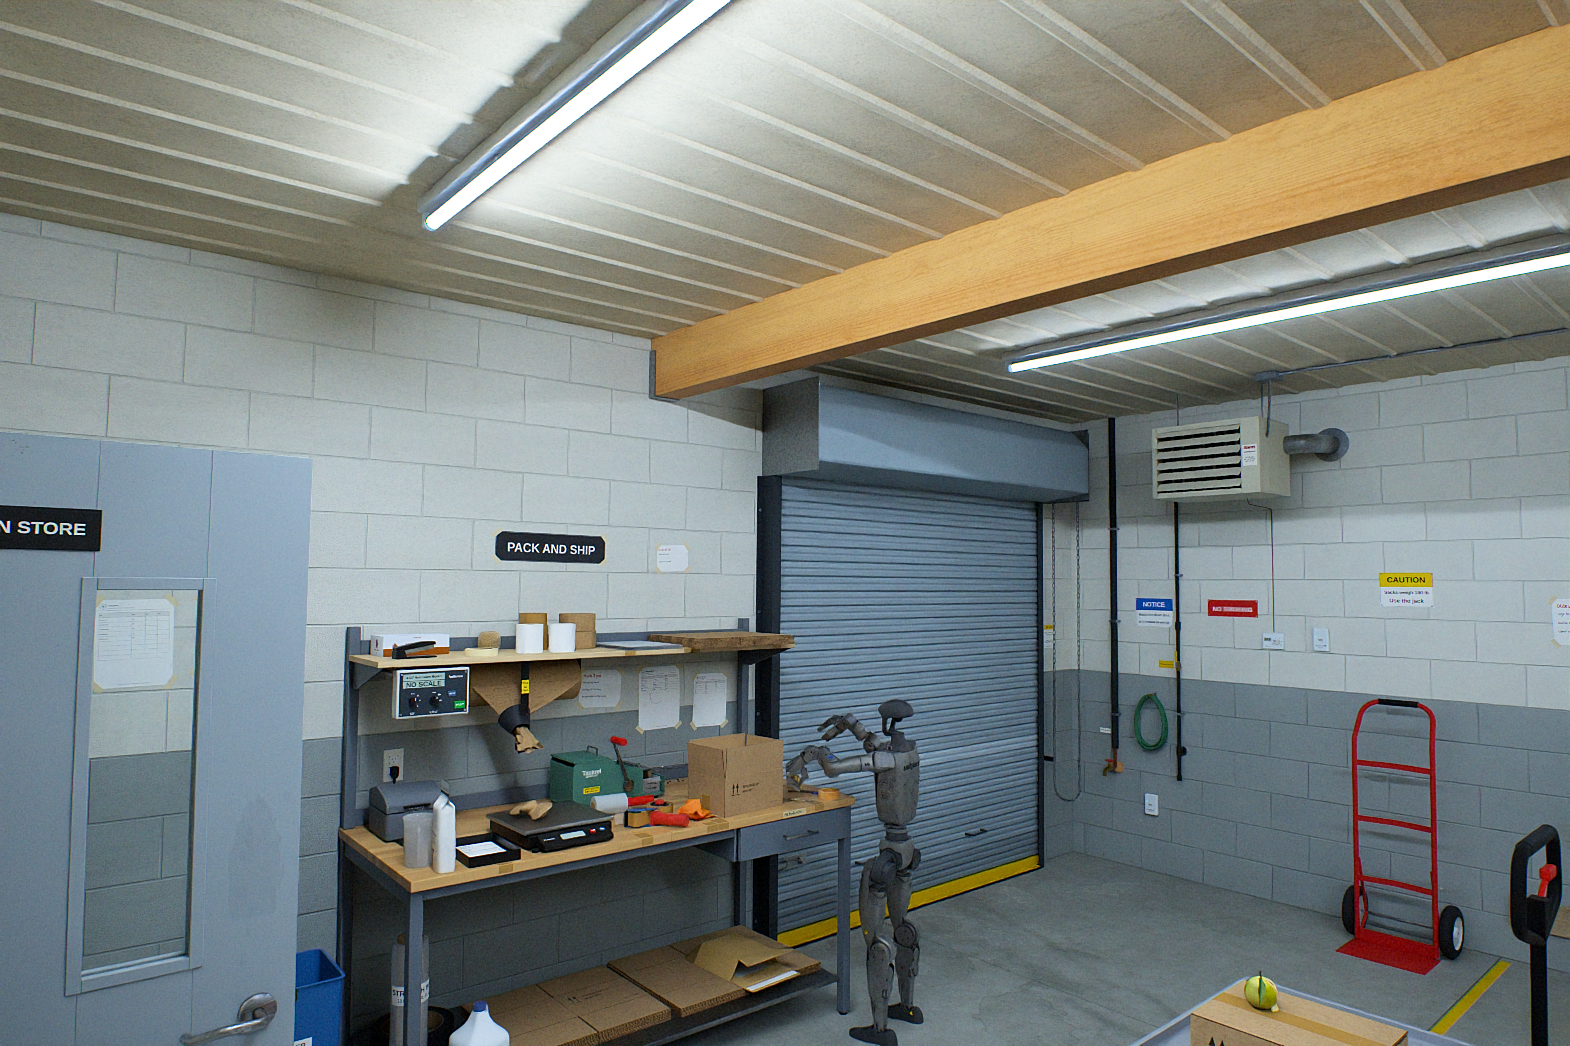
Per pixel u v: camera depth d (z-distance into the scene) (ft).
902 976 12.630
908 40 6.188
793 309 11.594
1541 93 5.925
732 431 15.054
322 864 10.897
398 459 11.662
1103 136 7.555
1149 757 19.410
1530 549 14.661
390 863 9.652
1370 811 16.222
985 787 18.541
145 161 8.098
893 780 12.188
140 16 5.917
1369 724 16.307
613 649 12.395
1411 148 6.493
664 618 14.084
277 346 10.819
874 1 5.817
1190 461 16.927
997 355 14.953
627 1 5.836
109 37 6.199
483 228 9.666
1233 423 16.306
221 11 5.924
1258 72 6.554
